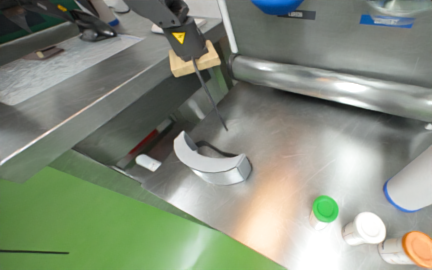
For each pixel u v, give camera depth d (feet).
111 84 1.070
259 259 2.797
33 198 3.725
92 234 3.196
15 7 1.029
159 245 3.014
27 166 0.811
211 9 1.760
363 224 0.726
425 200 0.839
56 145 0.878
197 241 3.015
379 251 0.888
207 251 2.912
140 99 1.471
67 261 2.953
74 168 1.039
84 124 0.953
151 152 3.402
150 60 1.236
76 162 1.040
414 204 0.908
